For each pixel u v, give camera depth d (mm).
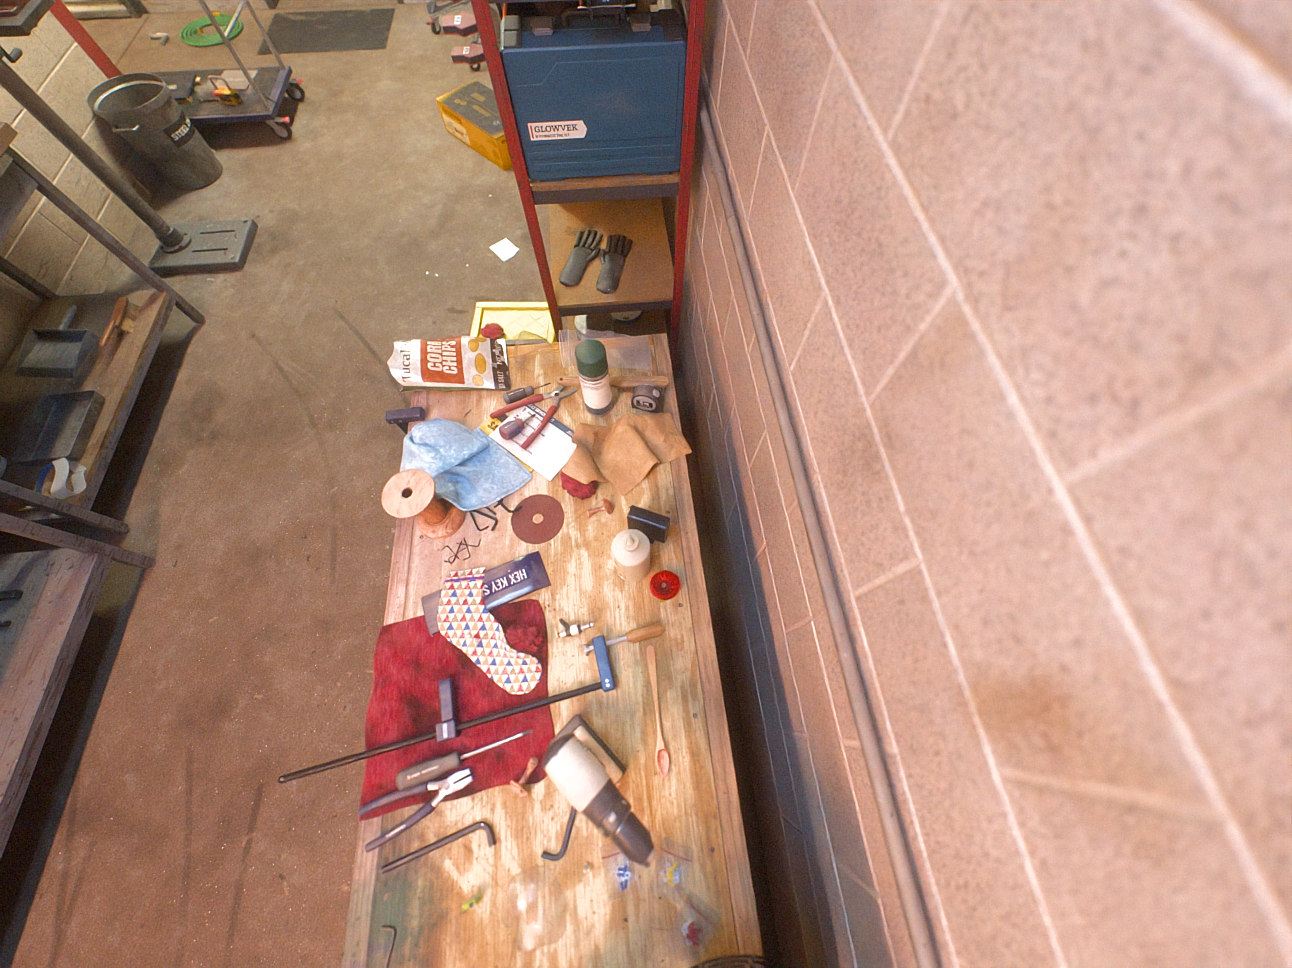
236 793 1596
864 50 559
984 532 442
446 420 1151
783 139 824
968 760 495
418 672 925
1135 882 331
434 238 2720
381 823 825
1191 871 295
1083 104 316
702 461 2029
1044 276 356
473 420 1166
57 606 1632
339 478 2085
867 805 744
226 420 2202
